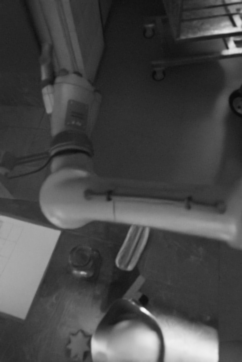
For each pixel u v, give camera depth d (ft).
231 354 4.293
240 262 5.065
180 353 2.016
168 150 6.325
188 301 2.172
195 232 1.013
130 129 6.694
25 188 6.159
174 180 5.955
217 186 1.040
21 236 2.523
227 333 4.562
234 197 0.926
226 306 4.748
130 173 6.123
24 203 2.691
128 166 6.212
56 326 2.164
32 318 2.205
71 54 6.091
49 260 2.401
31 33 5.522
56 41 5.761
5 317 2.215
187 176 5.975
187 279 2.248
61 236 2.504
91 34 6.818
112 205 1.153
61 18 5.458
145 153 6.337
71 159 1.376
